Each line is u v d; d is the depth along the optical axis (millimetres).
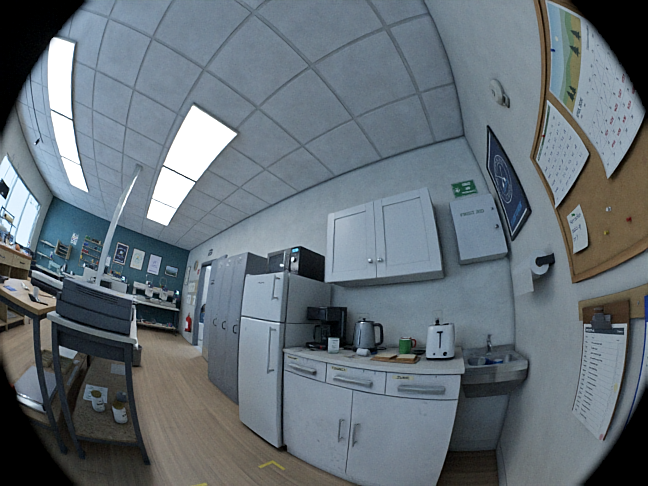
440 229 1427
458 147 1470
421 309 1348
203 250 4618
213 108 1297
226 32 662
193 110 1238
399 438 643
